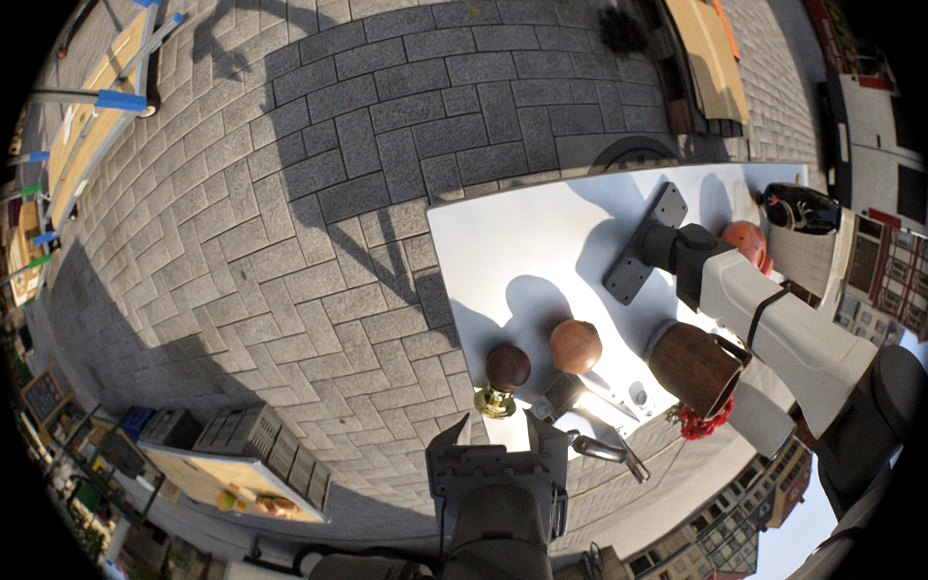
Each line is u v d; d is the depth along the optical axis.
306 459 0.995
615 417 0.344
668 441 1.723
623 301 0.358
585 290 0.351
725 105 0.636
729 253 0.187
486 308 0.334
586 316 0.366
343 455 1.077
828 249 0.220
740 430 1.468
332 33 0.545
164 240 0.619
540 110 0.735
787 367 0.091
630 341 0.403
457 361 0.978
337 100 0.632
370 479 1.174
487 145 0.756
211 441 0.666
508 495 0.131
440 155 0.745
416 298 0.870
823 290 0.247
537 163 0.790
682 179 0.323
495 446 0.168
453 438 0.186
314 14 0.502
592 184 0.304
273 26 0.483
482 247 0.308
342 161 0.700
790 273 0.361
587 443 0.262
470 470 0.154
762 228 0.407
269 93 0.574
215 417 0.820
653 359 0.386
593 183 0.304
